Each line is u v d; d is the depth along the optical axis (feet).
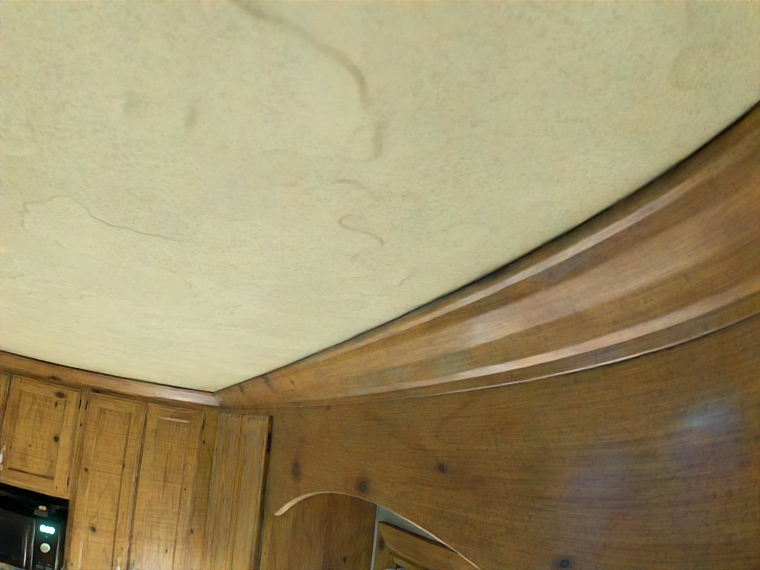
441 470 1.087
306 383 2.259
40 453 5.115
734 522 0.213
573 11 0.280
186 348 2.295
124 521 5.007
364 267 0.927
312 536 2.731
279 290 1.139
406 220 0.708
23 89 0.473
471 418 1.029
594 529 0.519
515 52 0.348
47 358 5.009
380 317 1.305
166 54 0.419
